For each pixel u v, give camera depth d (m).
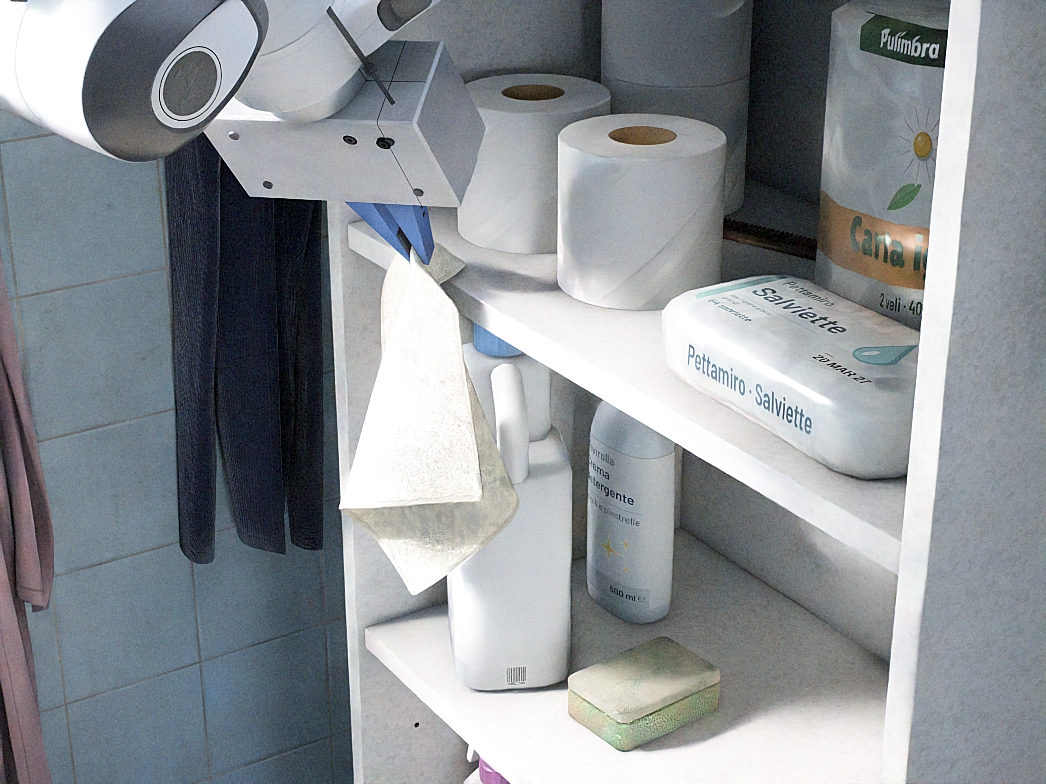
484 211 1.242
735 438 0.977
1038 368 0.845
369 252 1.281
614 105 1.291
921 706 0.885
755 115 1.377
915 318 1.046
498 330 1.152
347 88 1.004
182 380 1.820
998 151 0.781
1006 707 0.924
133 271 1.791
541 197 1.226
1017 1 0.756
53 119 0.907
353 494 1.219
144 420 1.854
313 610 2.051
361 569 1.414
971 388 0.824
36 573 1.748
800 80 1.325
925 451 0.834
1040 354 0.843
